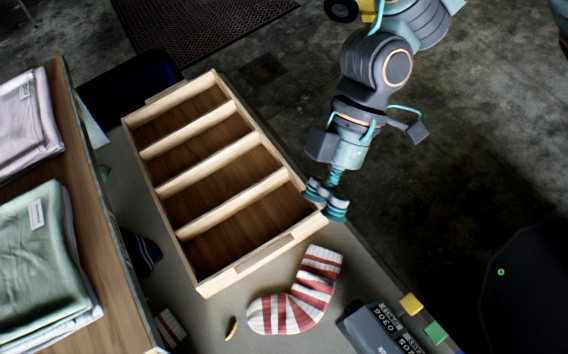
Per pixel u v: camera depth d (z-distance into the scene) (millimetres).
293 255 787
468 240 1448
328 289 705
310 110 2157
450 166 1711
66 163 737
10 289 516
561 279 1031
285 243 757
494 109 1854
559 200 1435
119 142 1130
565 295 992
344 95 527
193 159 1023
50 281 518
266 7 2897
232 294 752
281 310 701
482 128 1800
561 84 1831
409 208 1624
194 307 746
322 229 814
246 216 872
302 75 2357
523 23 2195
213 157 959
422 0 504
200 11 3060
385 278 704
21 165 713
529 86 1885
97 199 662
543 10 2220
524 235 1176
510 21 2234
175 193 956
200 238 856
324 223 816
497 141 1727
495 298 1062
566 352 877
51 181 651
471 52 2153
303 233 796
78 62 2974
